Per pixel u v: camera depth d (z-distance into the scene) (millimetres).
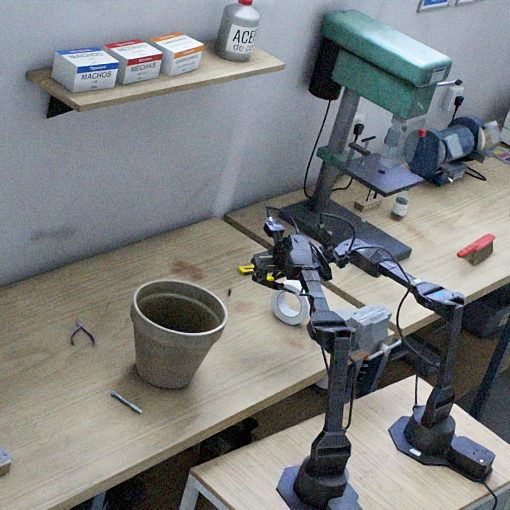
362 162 4033
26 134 3282
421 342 5233
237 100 3935
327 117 4405
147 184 3797
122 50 3248
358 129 4500
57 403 3135
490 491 3447
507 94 5469
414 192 4725
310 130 4362
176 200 3957
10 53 3093
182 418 3212
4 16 3017
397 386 3778
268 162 4258
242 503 3154
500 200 4863
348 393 3929
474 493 3430
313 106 4297
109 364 3328
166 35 3416
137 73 3265
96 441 3051
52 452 2977
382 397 3708
